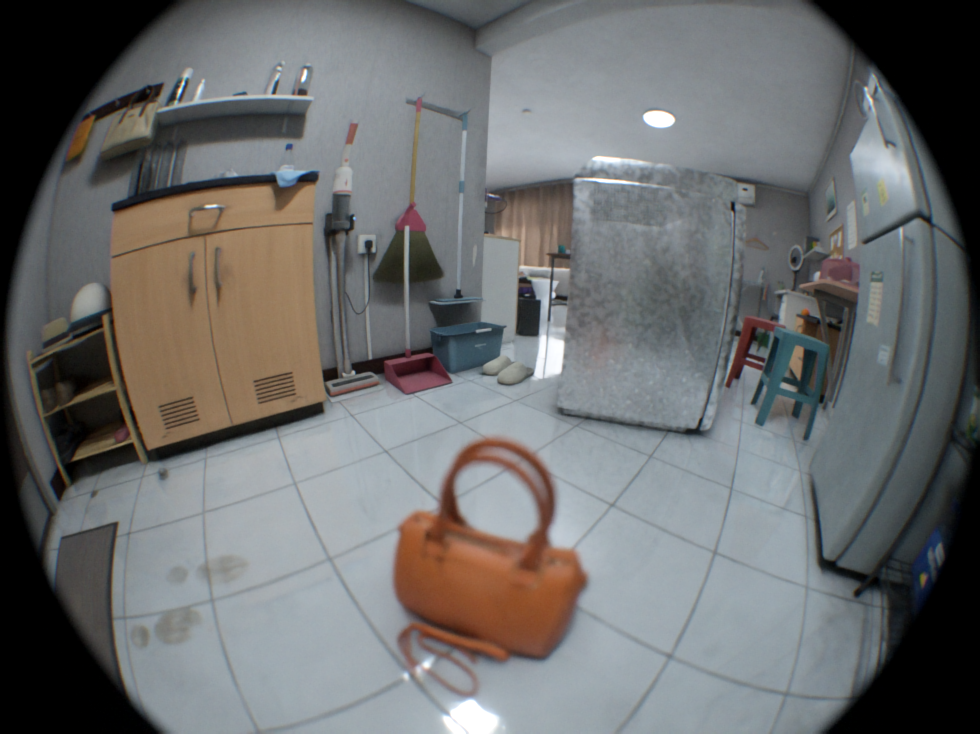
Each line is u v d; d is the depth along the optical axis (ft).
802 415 3.653
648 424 3.528
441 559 1.247
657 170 2.548
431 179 4.650
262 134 2.477
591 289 3.217
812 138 3.348
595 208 2.912
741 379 5.477
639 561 1.698
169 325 1.858
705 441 3.157
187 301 1.965
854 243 3.146
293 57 2.080
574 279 3.249
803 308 5.963
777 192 8.038
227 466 2.260
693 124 6.314
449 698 0.865
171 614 0.663
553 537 1.982
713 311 2.774
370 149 3.717
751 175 8.172
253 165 2.603
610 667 0.997
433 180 4.684
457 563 1.228
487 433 3.383
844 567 0.822
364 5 2.127
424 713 0.763
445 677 0.984
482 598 1.137
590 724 0.682
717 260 2.589
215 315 2.247
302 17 1.640
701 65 3.297
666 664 0.926
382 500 2.260
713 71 3.304
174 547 1.162
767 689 0.444
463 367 5.290
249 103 1.919
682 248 2.707
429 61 3.576
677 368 3.114
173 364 1.971
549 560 1.182
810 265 7.768
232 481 2.086
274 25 1.434
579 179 2.858
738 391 4.773
